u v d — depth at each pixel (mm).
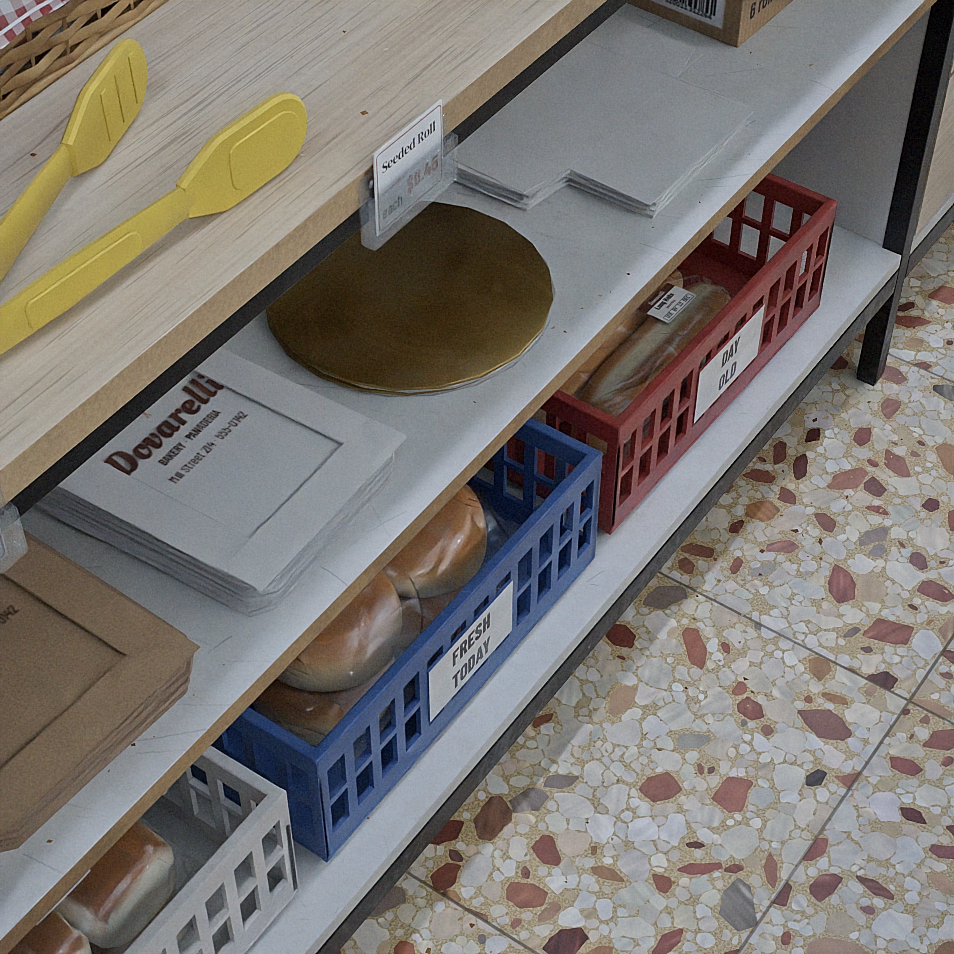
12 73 1040
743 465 1894
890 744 1853
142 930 1413
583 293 1478
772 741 1856
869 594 1985
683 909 1727
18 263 966
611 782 1822
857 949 1699
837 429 2153
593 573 1742
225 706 1203
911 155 1966
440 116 1049
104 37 1097
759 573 2003
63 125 1047
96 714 1150
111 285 955
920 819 1794
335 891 1512
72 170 993
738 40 1704
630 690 1898
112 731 1157
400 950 1698
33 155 1027
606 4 1202
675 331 1848
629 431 1682
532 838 1779
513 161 1565
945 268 2348
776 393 1907
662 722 1871
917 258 2113
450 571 1600
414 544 1592
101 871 1363
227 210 996
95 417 910
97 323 935
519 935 1709
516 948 1700
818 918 1721
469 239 1505
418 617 1628
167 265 965
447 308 1448
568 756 1843
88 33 1082
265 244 977
